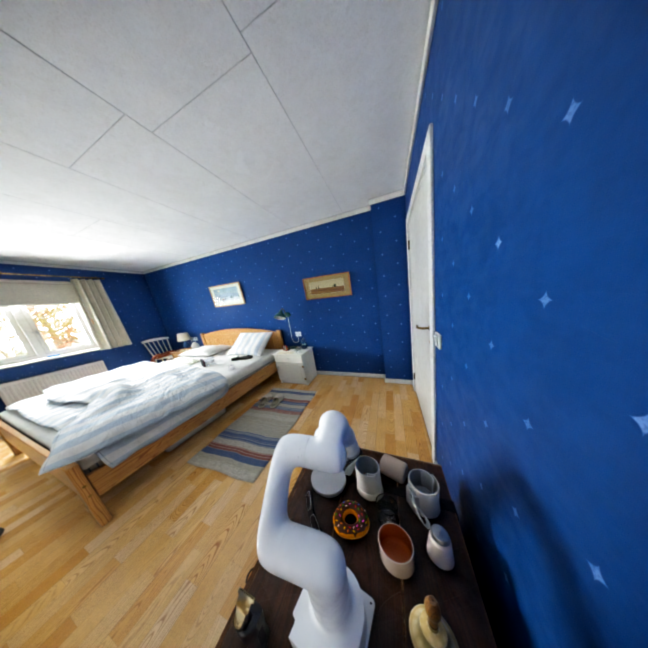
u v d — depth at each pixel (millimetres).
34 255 2162
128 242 2083
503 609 427
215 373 1681
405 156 1214
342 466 401
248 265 2553
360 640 329
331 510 587
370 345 2258
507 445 363
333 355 2488
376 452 785
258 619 348
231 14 553
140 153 983
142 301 3405
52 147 899
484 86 351
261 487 1087
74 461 869
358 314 2197
